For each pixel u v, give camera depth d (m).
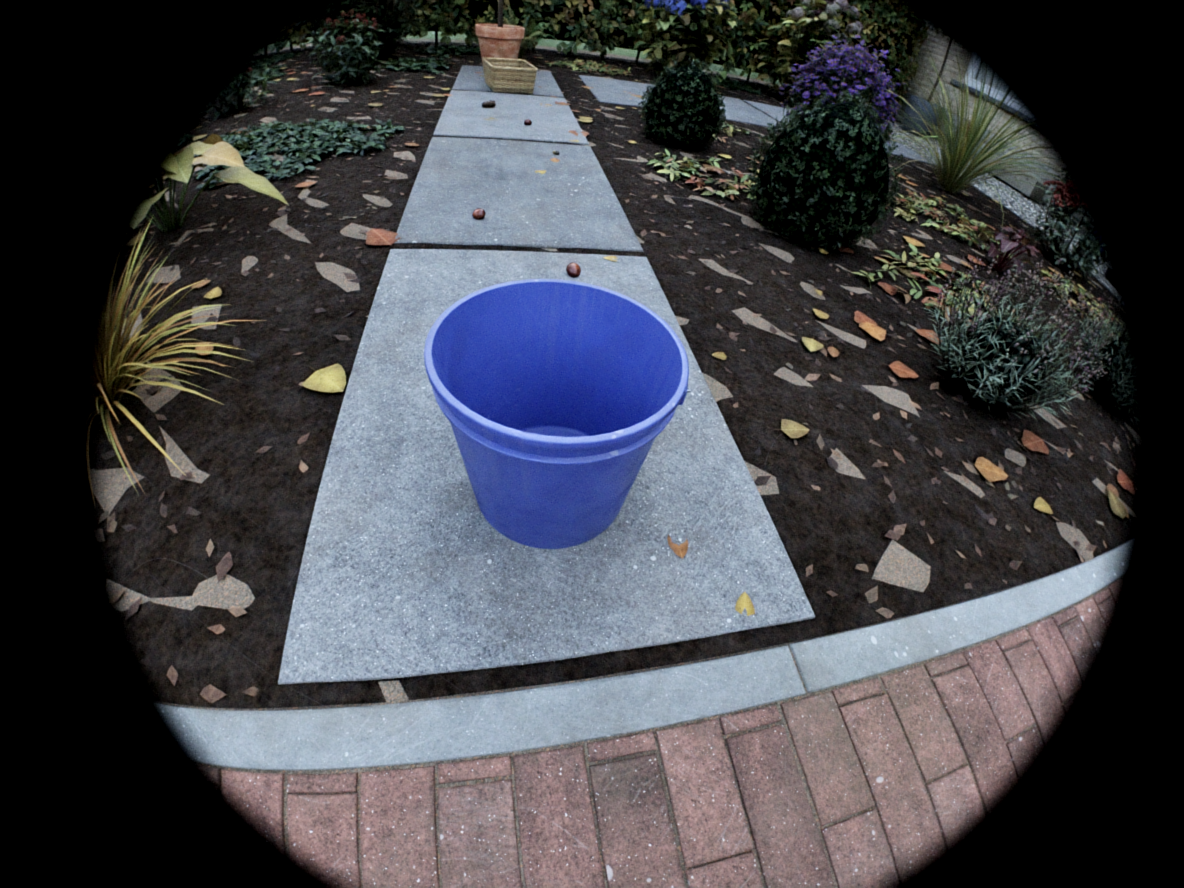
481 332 0.524
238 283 0.835
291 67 2.582
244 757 0.357
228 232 0.971
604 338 0.574
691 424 0.737
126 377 0.554
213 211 1.041
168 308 0.760
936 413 0.872
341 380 0.691
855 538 0.637
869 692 0.488
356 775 0.373
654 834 0.377
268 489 0.553
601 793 0.395
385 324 0.799
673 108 1.763
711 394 0.796
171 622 0.423
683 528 0.601
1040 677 0.515
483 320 0.518
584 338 0.582
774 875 0.360
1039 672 0.520
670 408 0.415
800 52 3.384
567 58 3.555
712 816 0.392
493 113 1.905
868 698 0.488
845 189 1.171
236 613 0.446
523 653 0.469
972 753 0.447
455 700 0.431
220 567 0.474
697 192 1.522
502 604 0.500
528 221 1.162
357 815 0.352
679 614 0.522
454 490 0.590
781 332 0.984
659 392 0.524
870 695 0.488
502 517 0.514
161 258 0.875
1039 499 0.741
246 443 0.594
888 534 0.647
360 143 1.434
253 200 1.099
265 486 0.555
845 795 0.414
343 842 0.333
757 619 0.530
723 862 0.366
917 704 0.484
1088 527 0.721
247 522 0.518
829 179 1.164
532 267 1.003
